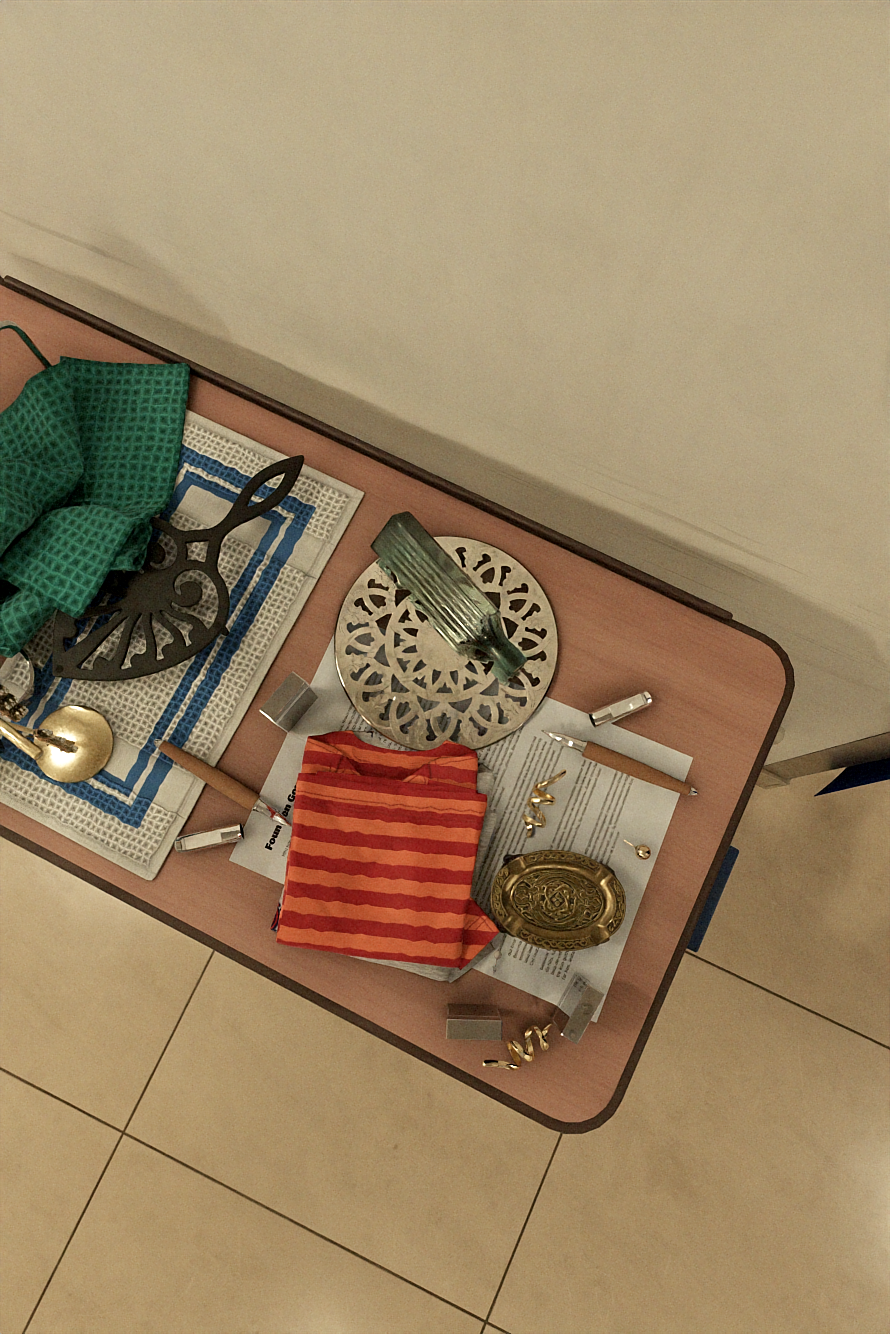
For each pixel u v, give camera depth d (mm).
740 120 363
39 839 664
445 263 537
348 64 426
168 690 685
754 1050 1348
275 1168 1311
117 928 1381
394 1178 1309
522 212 467
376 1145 1318
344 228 549
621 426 620
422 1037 636
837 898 1396
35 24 499
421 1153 1316
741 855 1409
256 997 1361
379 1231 1294
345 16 401
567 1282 1281
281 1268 1283
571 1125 626
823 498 592
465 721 679
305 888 621
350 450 731
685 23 335
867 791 1431
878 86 325
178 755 662
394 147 464
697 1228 1297
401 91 427
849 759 1100
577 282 500
